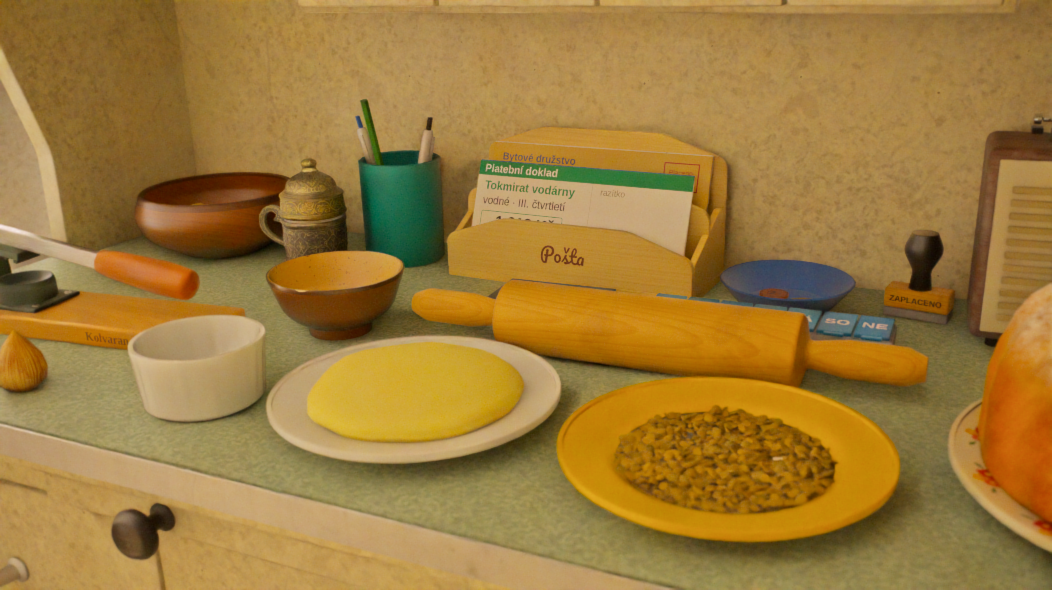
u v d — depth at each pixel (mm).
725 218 918
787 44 866
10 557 769
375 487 587
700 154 906
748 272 892
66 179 1035
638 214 892
